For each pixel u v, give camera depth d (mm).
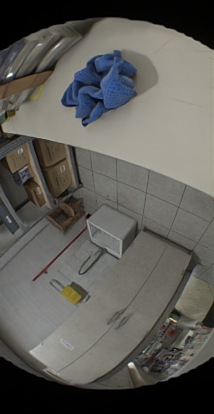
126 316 1111
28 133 329
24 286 1730
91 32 92
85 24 75
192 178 164
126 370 2634
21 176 1392
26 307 1517
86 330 1025
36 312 1485
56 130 260
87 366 730
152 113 146
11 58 75
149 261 1473
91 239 2173
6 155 1135
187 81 98
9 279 1779
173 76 102
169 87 114
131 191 1591
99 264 1967
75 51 128
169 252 1519
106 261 1992
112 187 1737
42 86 204
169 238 1653
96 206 2196
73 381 539
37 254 2091
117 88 106
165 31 53
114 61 103
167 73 103
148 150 180
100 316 1123
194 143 138
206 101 100
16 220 1414
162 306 1138
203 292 1853
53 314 1491
